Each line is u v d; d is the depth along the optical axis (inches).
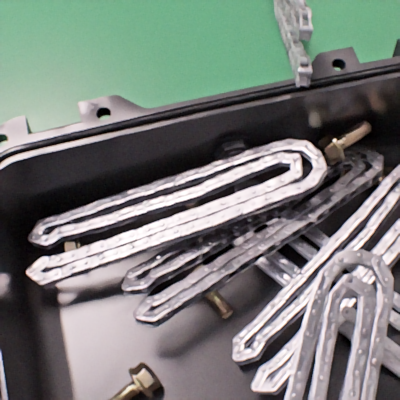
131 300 13.27
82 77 16.01
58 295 13.34
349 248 12.68
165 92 15.74
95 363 12.69
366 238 12.65
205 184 12.84
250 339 12.63
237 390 12.40
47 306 13.17
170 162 13.21
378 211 12.88
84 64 16.20
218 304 12.85
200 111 12.32
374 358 9.30
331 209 13.03
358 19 16.74
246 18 16.78
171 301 11.85
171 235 12.46
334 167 13.68
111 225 13.02
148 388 11.95
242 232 13.04
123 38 16.55
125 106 12.34
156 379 12.08
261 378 11.84
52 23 16.87
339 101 12.82
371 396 9.11
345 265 9.79
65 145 11.98
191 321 13.05
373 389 9.15
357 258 9.81
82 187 13.18
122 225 14.00
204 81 15.87
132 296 12.38
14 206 12.82
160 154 12.89
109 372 12.60
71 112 15.54
